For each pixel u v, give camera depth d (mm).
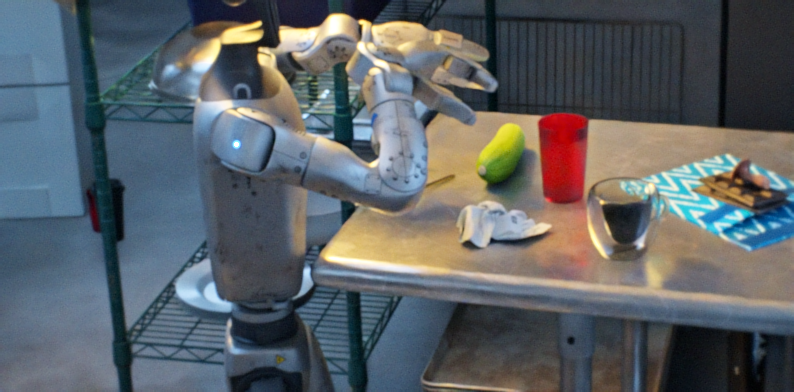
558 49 4158
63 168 4724
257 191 2230
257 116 2131
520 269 2247
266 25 2203
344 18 2475
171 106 2891
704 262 2246
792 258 2248
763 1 2691
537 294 2211
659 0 4054
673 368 3858
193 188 4943
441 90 2295
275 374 2371
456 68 2356
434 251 2309
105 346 4059
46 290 4353
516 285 2220
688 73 4105
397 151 2154
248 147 2129
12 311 4250
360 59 2246
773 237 2305
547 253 2290
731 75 2751
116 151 5239
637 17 4082
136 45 6216
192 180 4999
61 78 4626
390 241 2344
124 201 4873
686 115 4145
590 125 2727
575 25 4117
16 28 4578
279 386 2349
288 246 2272
